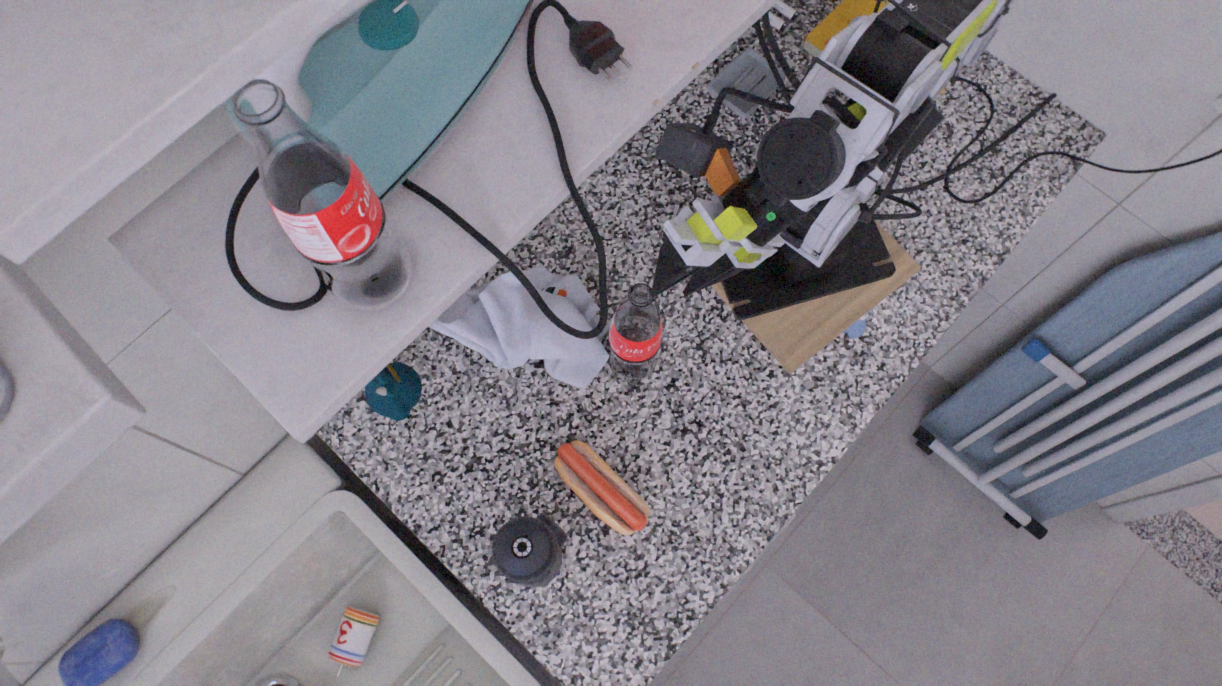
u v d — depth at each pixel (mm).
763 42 891
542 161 637
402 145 596
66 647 953
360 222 497
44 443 440
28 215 287
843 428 997
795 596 1789
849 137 668
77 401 448
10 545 763
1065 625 1770
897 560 1815
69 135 297
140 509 899
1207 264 1110
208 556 989
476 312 994
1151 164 1124
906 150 1111
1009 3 767
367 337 588
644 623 921
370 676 1196
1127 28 1009
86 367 455
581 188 1104
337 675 1196
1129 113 1092
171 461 884
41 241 298
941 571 1808
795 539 1830
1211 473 1496
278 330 590
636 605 927
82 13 315
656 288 781
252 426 969
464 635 962
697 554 946
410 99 585
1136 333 1259
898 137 863
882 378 1018
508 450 985
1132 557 1818
